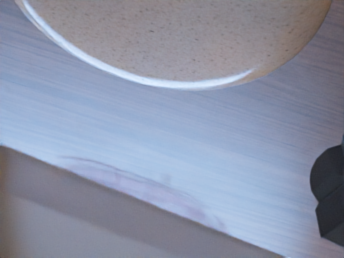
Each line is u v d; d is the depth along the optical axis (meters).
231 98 0.314
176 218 0.067
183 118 0.343
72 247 0.056
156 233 0.063
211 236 0.068
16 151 0.061
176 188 0.425
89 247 0.057
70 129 0.389
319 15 0.134
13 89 0.364
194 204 0.441
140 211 0.064
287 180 0.374
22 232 0.054
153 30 0.146
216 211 0.441
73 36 0.156
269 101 0.307
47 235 0.055
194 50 0.148
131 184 0.438
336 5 0.240
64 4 0.146
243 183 0.392
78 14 0.148
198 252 0.065
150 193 0.443
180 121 0.346
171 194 0.435
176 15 0.139
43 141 0.415
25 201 0.056
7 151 0.060
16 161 0.059
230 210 0.434
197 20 0.139
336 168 0.128
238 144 0.352
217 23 0.138
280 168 0.363
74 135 0.395
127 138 0.380
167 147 0.377
